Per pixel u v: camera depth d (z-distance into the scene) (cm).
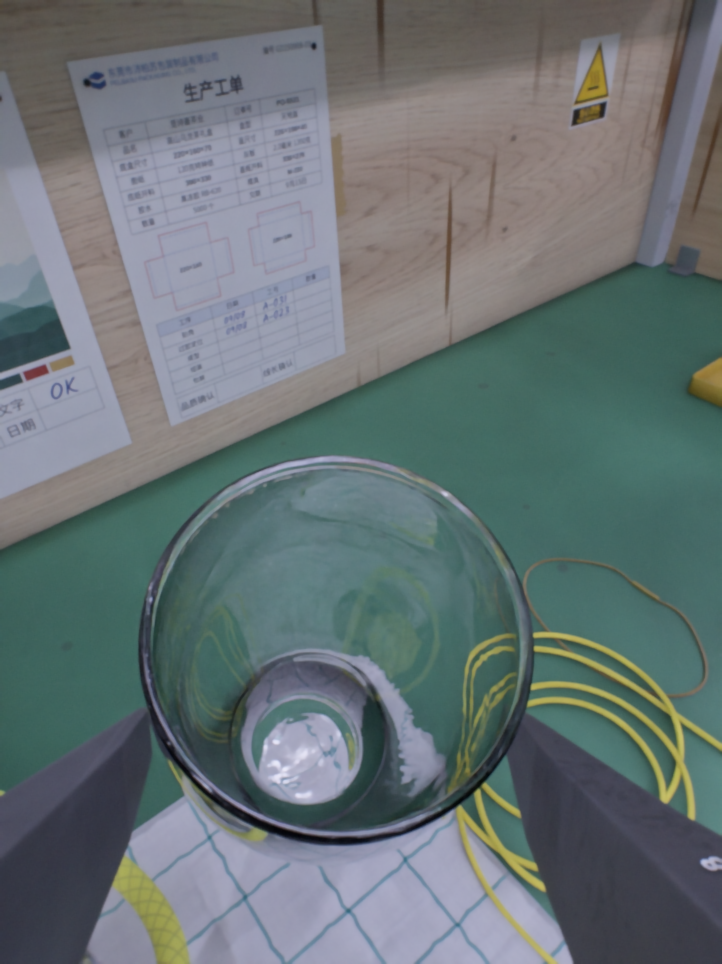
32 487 57.3
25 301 49.2
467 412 71.4
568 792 9.4
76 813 8.9
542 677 46.2
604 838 8.5
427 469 64.3
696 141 87.5
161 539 58.6
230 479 64.6
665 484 61.0
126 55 45.2
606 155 82.6
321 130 57.0
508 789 40.4
